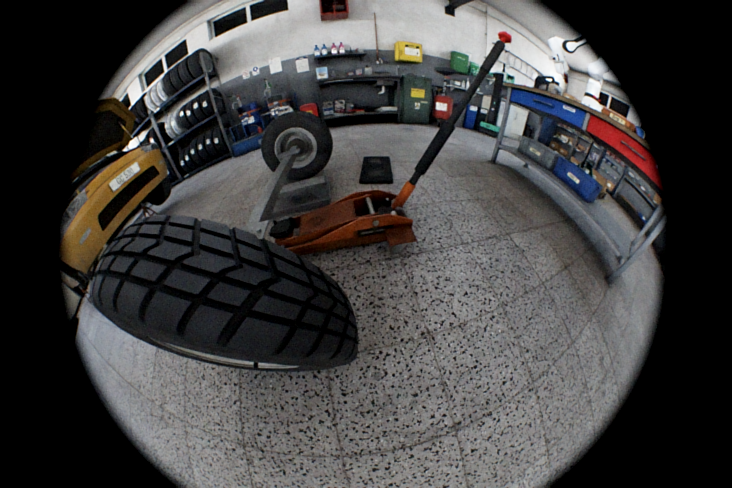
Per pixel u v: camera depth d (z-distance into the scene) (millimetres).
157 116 1149
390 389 344
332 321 163
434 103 2279
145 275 56
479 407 266
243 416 265
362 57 1736
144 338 100
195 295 77
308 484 145
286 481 141
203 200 1200
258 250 138
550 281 469
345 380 367
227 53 1108
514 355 337
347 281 572
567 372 220
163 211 1338
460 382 328
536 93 524
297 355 119
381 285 554
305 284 159
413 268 589
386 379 363
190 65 734
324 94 2300
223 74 1396
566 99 318
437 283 542
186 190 1635
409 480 154
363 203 679
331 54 1717
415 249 645
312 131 861
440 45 1593
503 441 169
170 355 334
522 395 246
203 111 1471
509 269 542
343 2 860
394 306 503
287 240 590
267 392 330
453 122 398
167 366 299
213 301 85
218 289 89
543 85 486
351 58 1829
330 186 1011
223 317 84
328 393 342
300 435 255
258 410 288
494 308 453
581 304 354
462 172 1106
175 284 69
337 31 1369
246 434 227
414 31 1404
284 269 143
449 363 370
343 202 656
